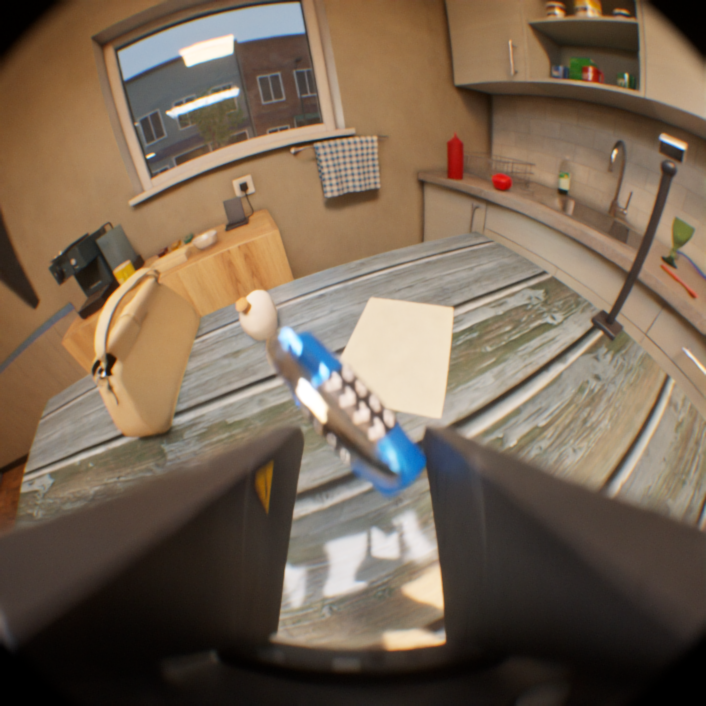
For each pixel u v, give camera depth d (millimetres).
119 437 303
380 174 1134
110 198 669
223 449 284
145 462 272
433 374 324
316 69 733
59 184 473
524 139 922
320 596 164
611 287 530
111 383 238
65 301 788
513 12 278
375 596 161
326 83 801
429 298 436
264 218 912
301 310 458
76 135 394
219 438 295
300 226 1180
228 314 488
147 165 756
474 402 287
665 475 140
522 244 829
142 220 814
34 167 335
